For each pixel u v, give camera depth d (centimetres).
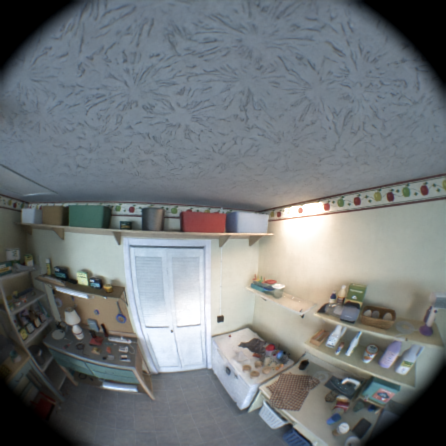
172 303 137.3
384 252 42.3
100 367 46.1
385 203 42.6
